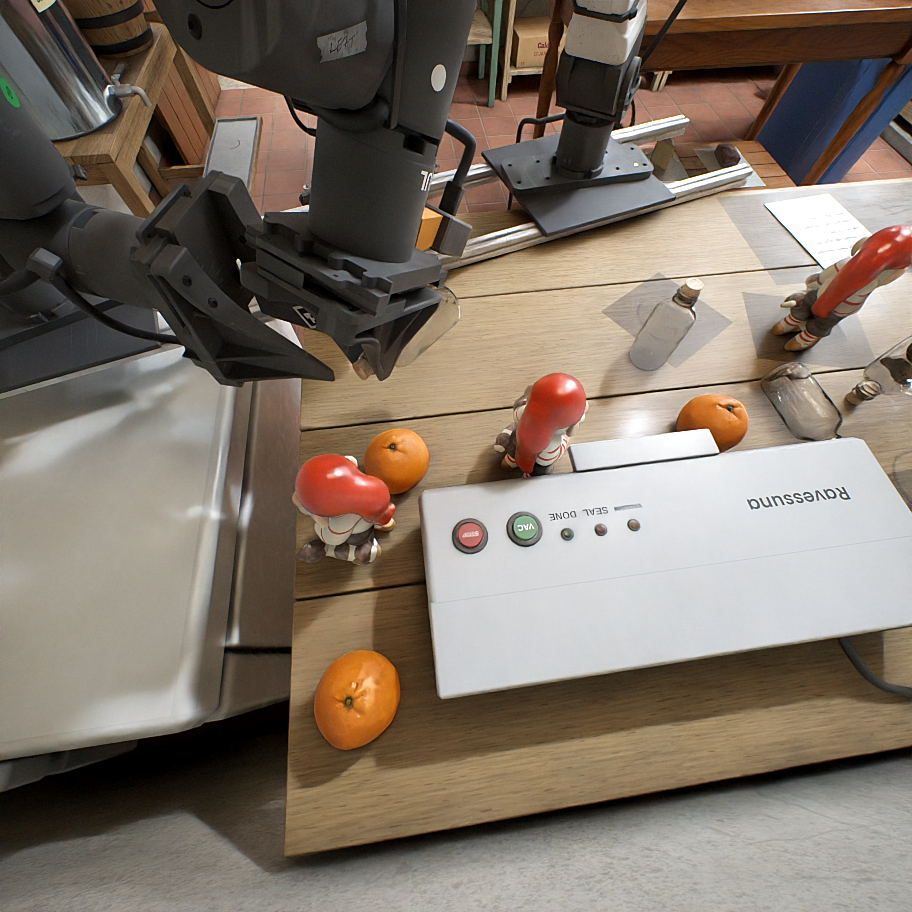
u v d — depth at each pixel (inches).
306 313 12.30
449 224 10.19
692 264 20.14
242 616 16.75
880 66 63.27
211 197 9.62
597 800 10.82
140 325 16.76
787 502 11.80
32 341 16.35
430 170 7.61
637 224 21.50
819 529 11.46
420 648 12.41
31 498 15.80
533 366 17.24
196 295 9.00
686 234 21.16
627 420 16.07
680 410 16.29
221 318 9.58
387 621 12.75
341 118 6.31
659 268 20.00
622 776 11.04
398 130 7.00
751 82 100.19
